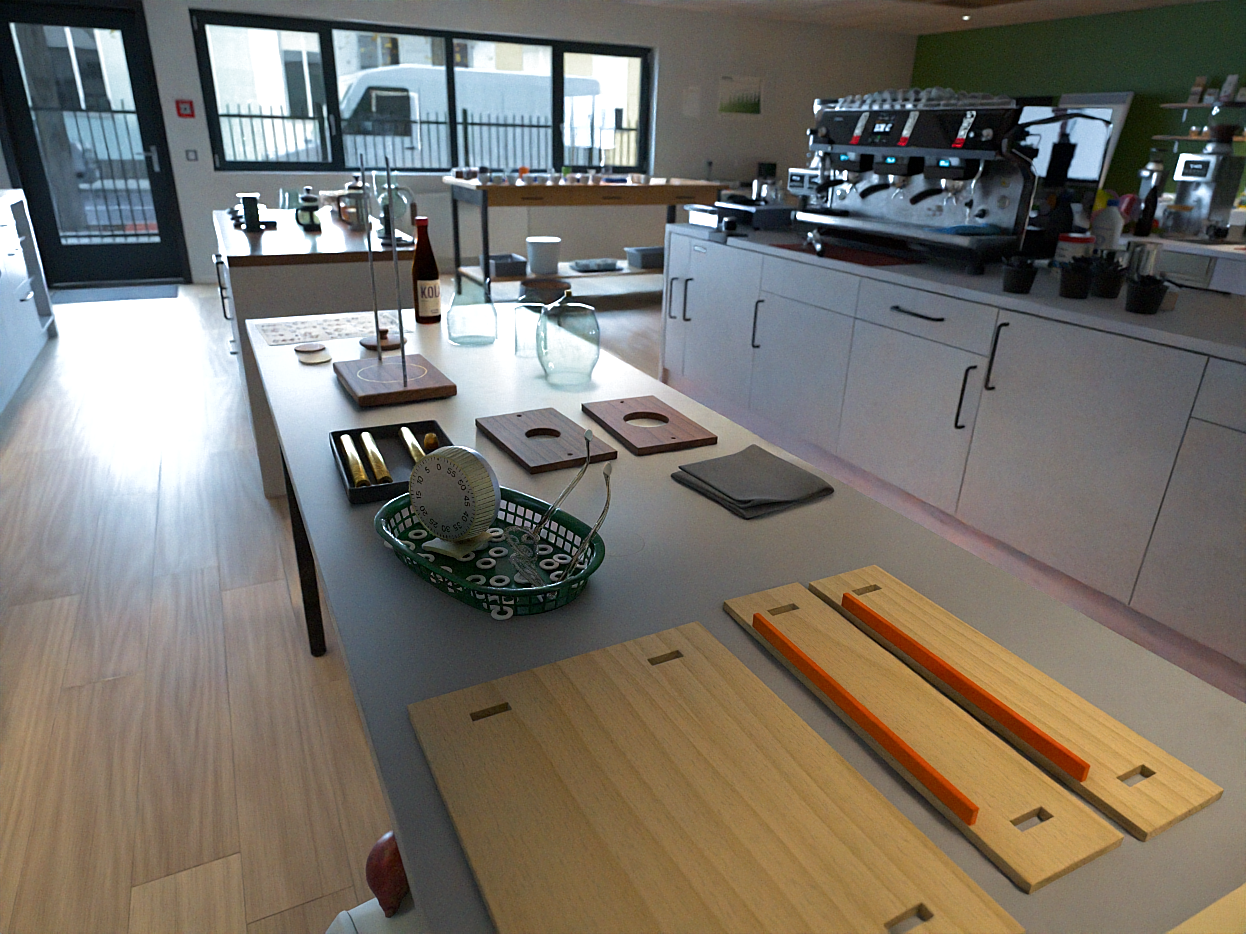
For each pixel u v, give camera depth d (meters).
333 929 0.950
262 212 3.684
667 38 8.054
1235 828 0.527
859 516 0.950
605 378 1.455
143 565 2.529
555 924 0.440
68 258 6.671
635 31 7.882
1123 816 0.524
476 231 7.778
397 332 1.732
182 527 2.772
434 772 0.541
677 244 3.971
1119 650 0.711
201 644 2.156
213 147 6.756
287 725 1.875
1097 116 2.699
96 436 3.541
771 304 3.371
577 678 0.638
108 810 1.630
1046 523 2.360
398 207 7.467
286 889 1.473
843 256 3.065
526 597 0.761
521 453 1.073
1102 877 0.489
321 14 6.646
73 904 1.433
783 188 8.972
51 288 6.558
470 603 0.745
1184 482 1.995
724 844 0.493
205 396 4.099
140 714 1.895
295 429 1.166
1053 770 0.567
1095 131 2.704
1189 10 6.871
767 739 0.580
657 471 1.059
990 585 0.810
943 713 0.612
